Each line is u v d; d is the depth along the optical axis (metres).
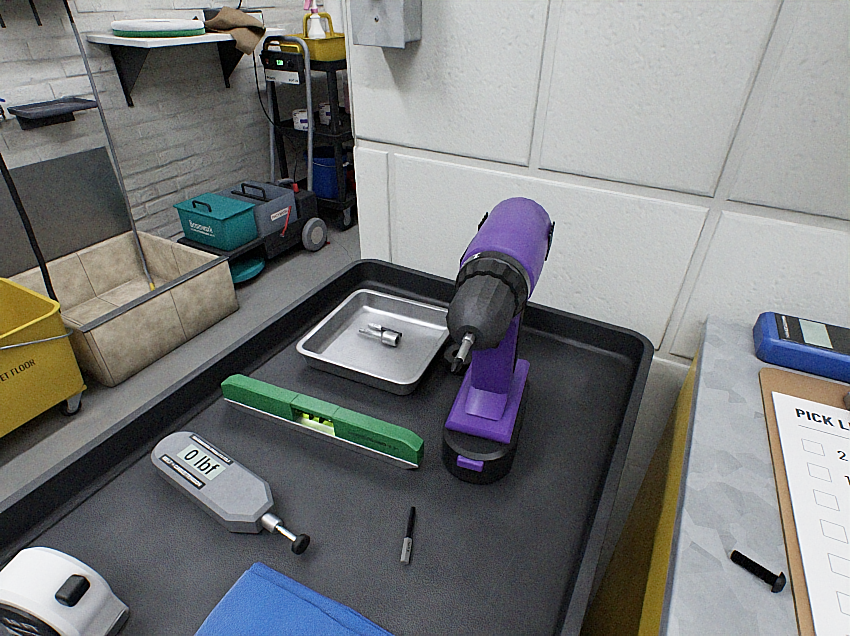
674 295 0.580
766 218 0.499
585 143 0.543
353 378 0.560
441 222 0.685
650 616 0.359
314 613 0.348
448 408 0.535
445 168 0.640
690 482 0.363
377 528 0.416
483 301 0.306
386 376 0.531
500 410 0.452
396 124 0.643
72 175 1.978
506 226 0.373
